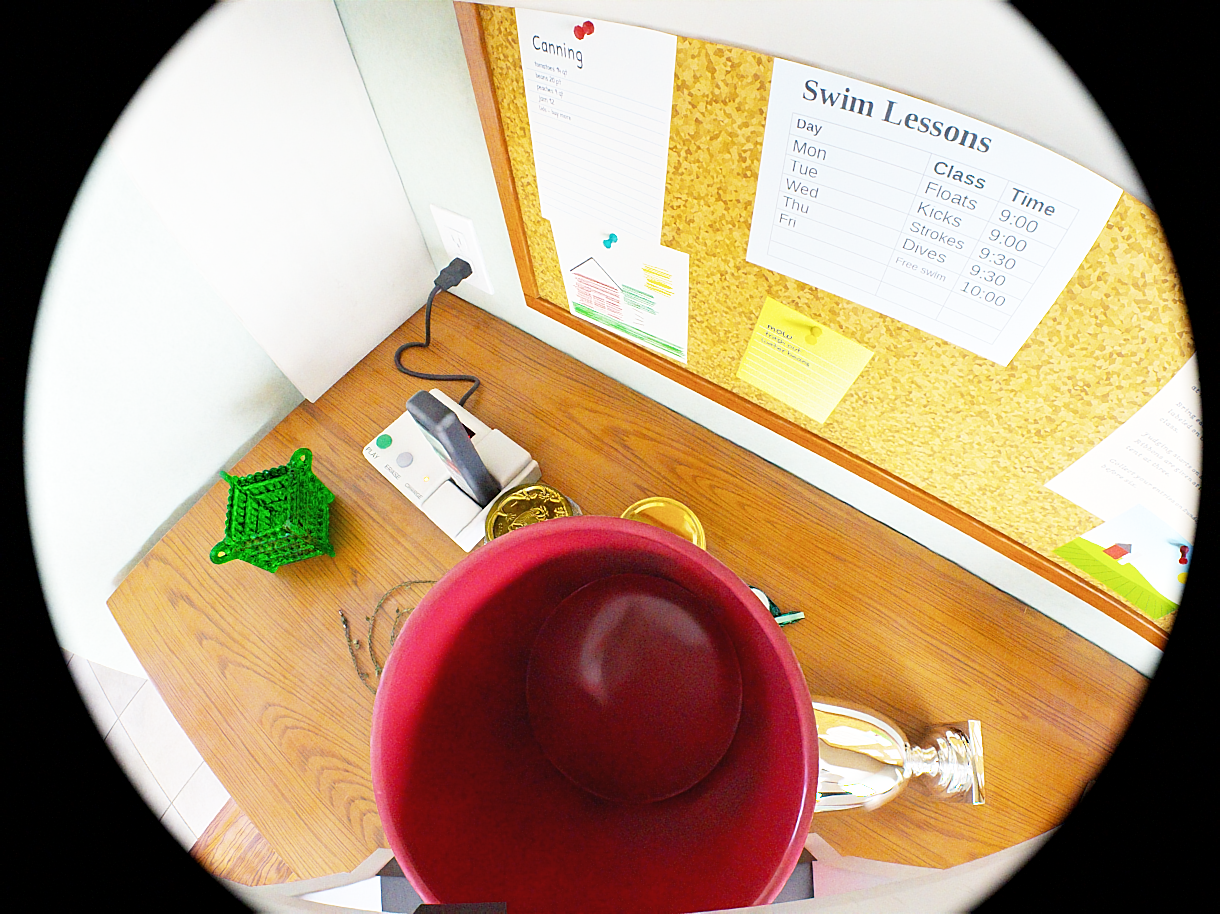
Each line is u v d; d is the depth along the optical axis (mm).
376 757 88
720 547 521
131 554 548
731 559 514
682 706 167
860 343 368
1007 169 228
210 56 358
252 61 393
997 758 401
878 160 267
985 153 230
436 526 548
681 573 133
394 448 560
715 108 302
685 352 499
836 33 52
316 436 618
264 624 498
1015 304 275
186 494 585
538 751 165
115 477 496
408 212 627
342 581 520
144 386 487
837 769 338
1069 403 294
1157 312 220
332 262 573
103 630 543
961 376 334
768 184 319
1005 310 281
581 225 454
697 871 99
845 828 386
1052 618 463
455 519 512
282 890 70
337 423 627
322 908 55
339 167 521
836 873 81
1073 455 317
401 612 501
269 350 558
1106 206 206
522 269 555
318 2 409
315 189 512
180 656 481
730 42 60
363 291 629
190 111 372
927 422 382
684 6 59
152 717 1117
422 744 103
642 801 160
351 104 495
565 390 635
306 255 541
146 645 487
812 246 334
